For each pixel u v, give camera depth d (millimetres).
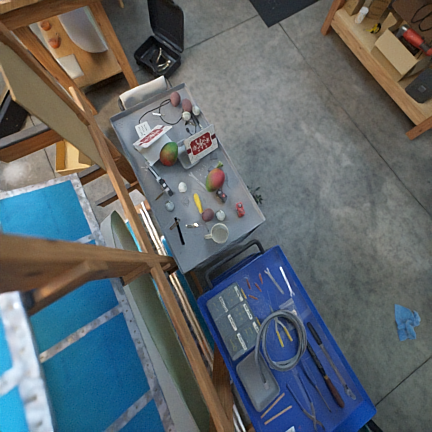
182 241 910
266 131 2022
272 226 1790
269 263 930
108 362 535
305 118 2073
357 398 816
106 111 2023
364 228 1810
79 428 484
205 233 935
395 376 1545
